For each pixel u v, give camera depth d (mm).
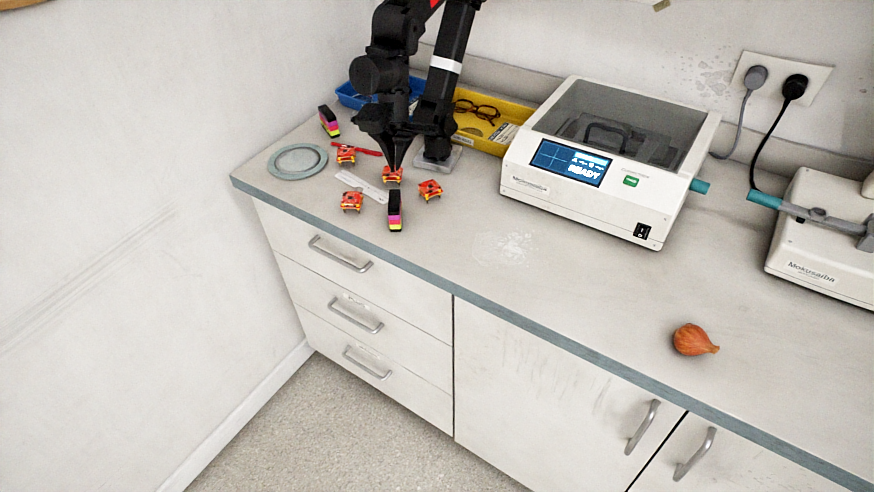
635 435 881
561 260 941
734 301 857
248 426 1700
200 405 1497
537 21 1197
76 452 1181
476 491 1520
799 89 929
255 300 1515
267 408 1741
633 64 1131
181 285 1261
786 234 848
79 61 866
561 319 851
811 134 1004
